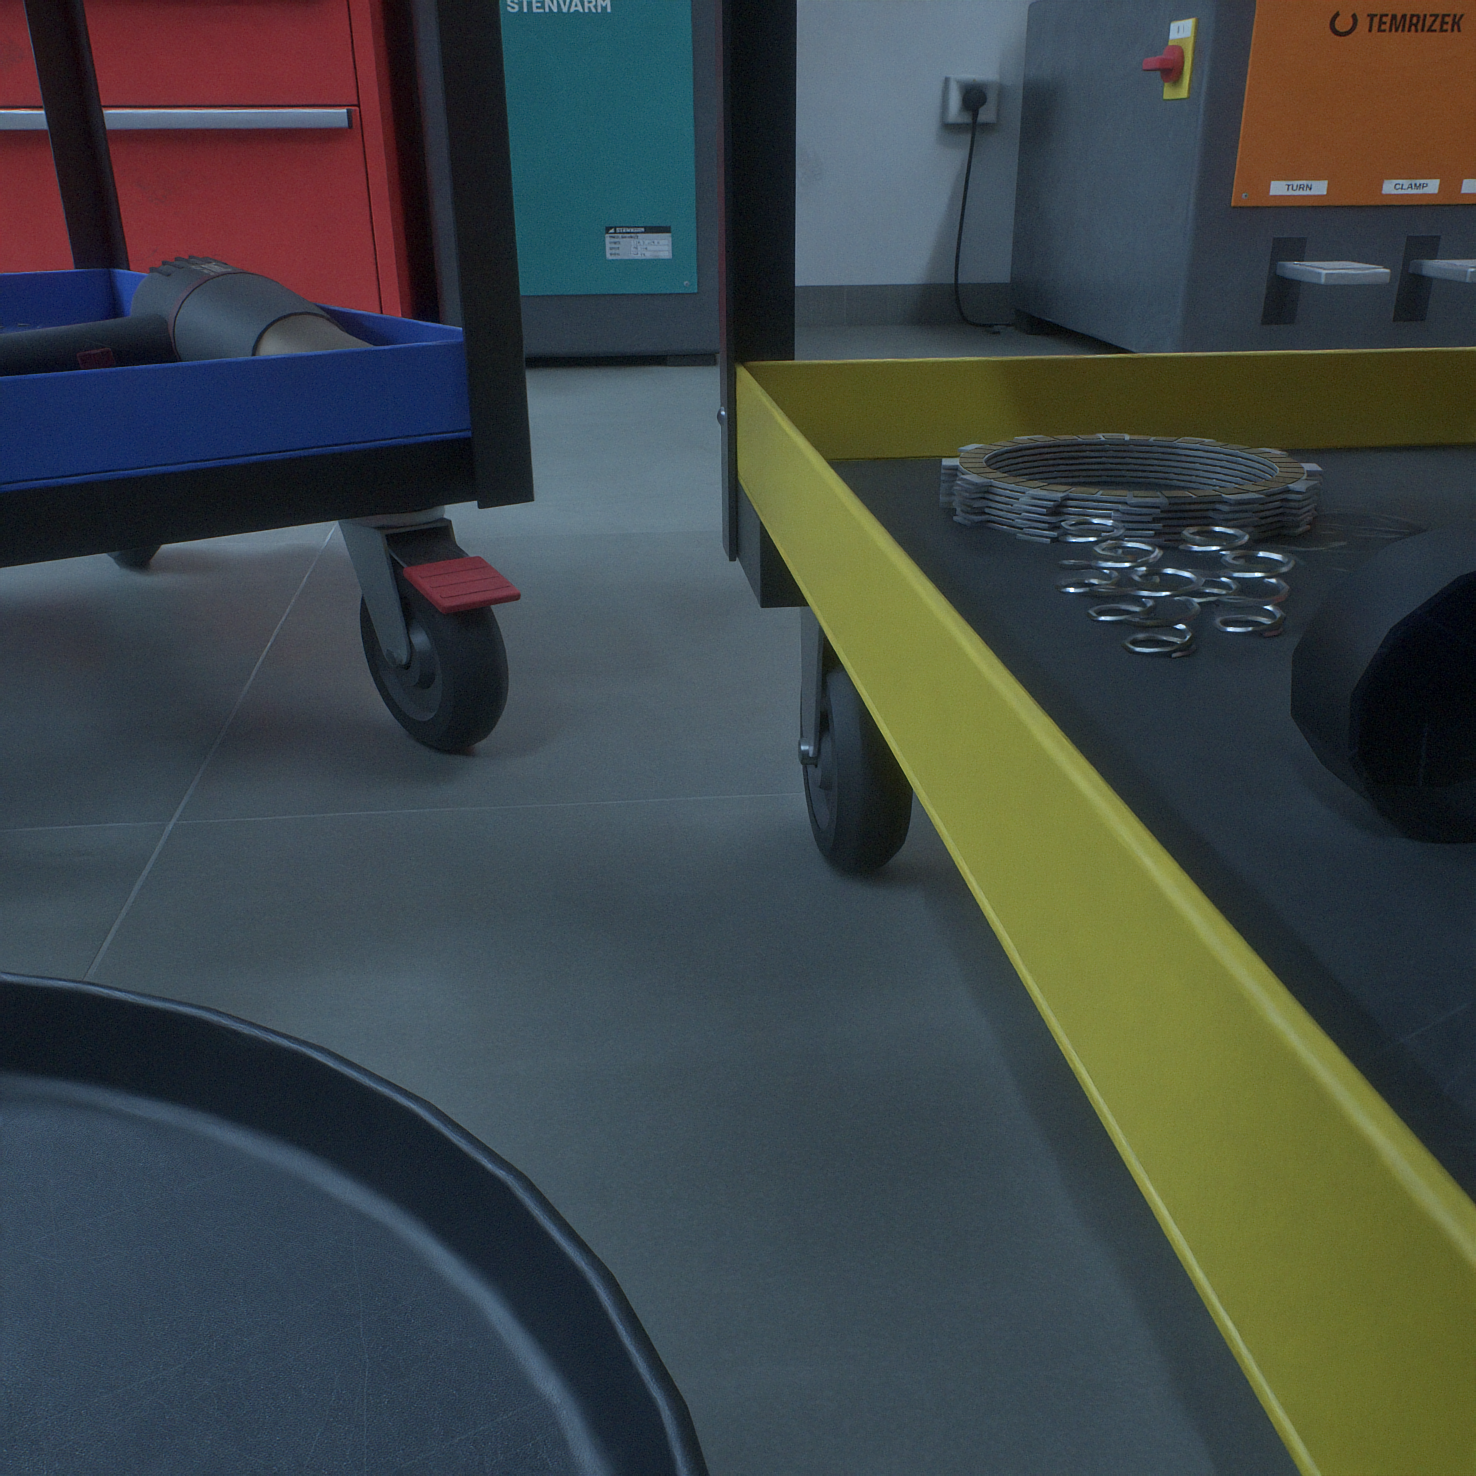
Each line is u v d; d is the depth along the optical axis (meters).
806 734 0.709
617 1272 0.467
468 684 0.807
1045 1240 0.480
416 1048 0.584
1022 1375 0.427
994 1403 0.418
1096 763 0.362
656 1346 0.439
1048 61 2.446
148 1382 0.296
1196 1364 0.431
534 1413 0.288
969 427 0.708
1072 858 0.242
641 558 1.265
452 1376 0.297
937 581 0.512
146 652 1.040
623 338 2.295
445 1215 0.327
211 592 1.178
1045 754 0.253
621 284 2.257
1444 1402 0.142
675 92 2.151
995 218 2.781
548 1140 0.529
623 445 1.735
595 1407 0.281
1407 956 0.276
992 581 0.512
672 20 2.111
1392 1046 0.249
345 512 0.782
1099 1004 0.233
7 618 1.116
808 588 0.497
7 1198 0.348
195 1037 0.368
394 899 0.698
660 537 1.332
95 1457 0.279
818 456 0.481
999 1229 0.485
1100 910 0.230
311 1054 0.350
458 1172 0.320
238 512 0.750
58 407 0.672
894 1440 0.406
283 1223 0.339
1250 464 0.620
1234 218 1.950
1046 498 0.553
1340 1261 0.161
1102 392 0.707
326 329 0.820
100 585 1.198
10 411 0.661
